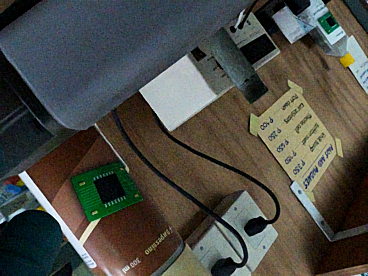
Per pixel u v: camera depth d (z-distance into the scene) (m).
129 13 0.132
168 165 0.586
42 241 0.090
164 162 0.584
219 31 0.343
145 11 0.132
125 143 0.557
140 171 0.553
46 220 0.094
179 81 0.495
